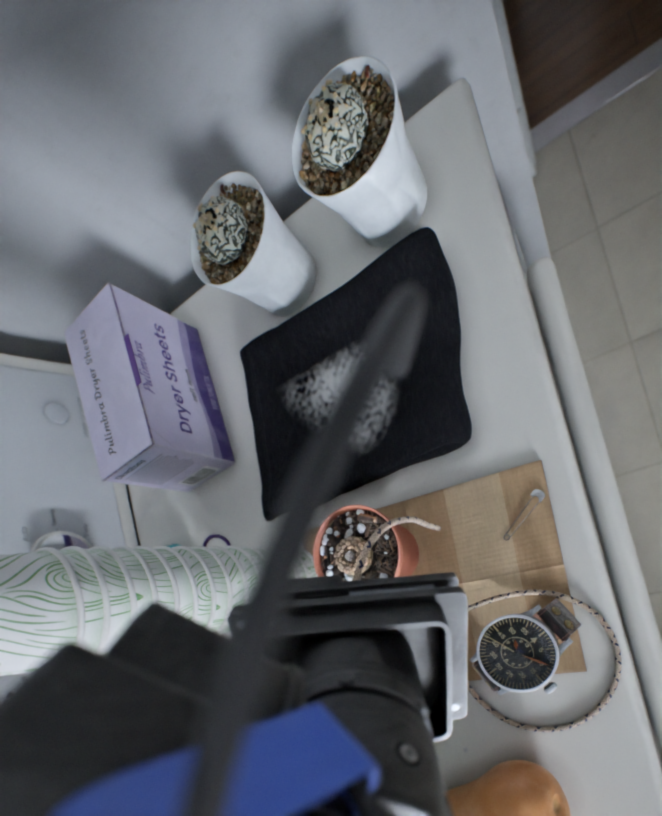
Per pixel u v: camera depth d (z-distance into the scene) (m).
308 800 0.086
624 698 0.335
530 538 0.356
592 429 0.441
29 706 0.079
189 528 0.550
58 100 0.357
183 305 0.533
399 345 0.073
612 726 0.340
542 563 0.353
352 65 0.321
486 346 0.368
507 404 0.362
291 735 0.099
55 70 0.339
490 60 0.399
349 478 0.409
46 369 0.573
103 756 0.080
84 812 0.073
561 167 1.140
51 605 0.253
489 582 0.374
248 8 0.330
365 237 0.397
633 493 1.107
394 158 0.325
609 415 1.122
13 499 0.521
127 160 0.411
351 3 0.341
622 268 1.090
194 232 0.405
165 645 0.109
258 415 0.480
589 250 1.122
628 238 1.081
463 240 0.371
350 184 0.335
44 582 0.254
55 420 0.562
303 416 0.448
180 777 0.082
